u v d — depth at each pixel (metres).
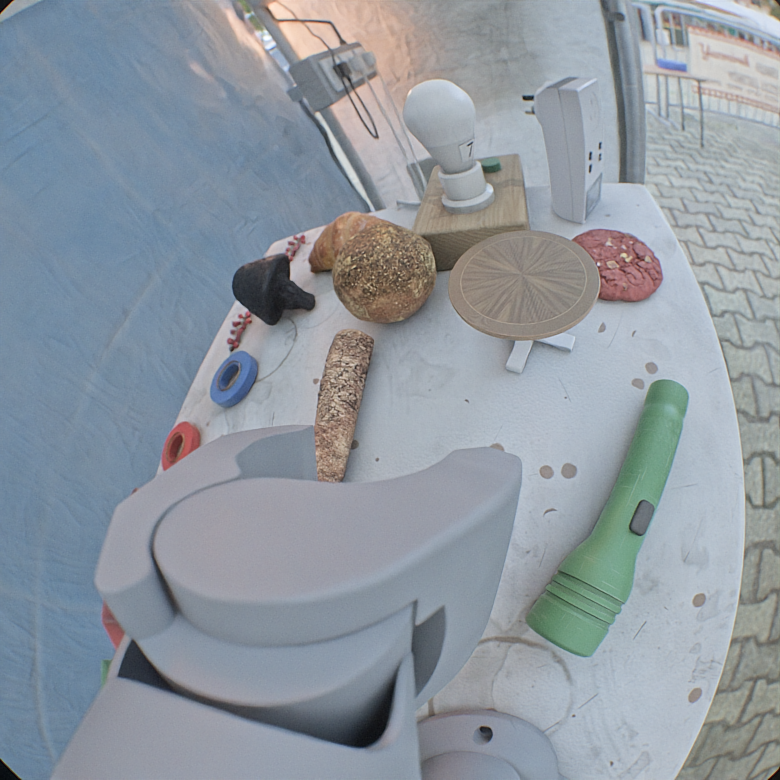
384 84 0.604
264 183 0.676
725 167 0.997
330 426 0.231
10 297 0.231
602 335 0.211
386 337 0.295
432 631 0.070
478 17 0.422
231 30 0.418
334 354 0.257
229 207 0.600
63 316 0.325
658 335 0.190
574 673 0.115
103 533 0.374
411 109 0.187
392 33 0.503
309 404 0.293
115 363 0.423
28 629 0.173
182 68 0.369
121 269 0.411
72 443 0.347
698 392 0.158
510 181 0.267
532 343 0.232
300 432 0.131
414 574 0.051
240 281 0.325
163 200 0.463
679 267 0.203
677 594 0.111
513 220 0.236
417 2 0.410
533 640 0.137
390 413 0.253
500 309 0.180
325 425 0.232
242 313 0.439
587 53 0.425
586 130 0.183
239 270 0.330
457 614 0.067
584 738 0.086
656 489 0.126
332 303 0.355
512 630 0.145
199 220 0.552
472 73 0.584
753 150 0.928
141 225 0.433
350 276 0.239
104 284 0.386
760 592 0.353
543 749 0.086
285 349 0.349
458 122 0.188
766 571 0.371
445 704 0.132
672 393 0.144
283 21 0.443
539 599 0.130
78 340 0.356
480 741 0.101
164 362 0.515
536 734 0.096
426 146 0.219
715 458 0.135
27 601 0.195
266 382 0.335
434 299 0.295
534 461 0.192
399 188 1.017
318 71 0.424
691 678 0.076
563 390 0.205
